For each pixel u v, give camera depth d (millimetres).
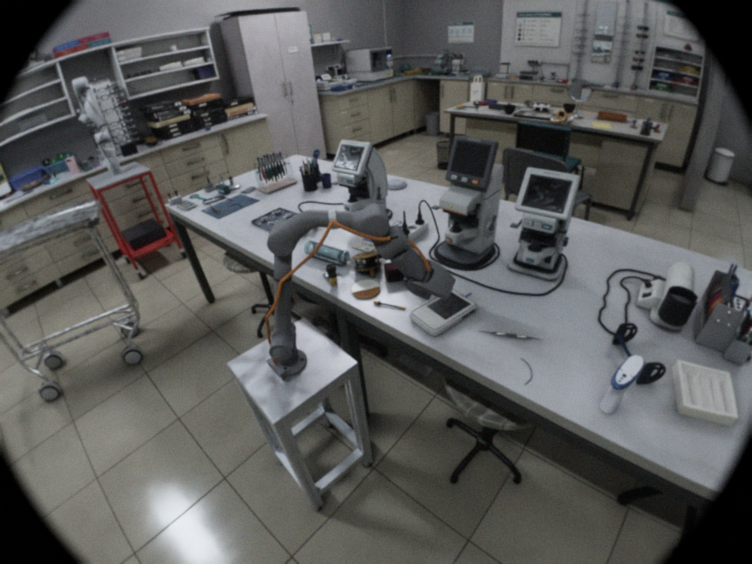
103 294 2681
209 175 3509
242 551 1215
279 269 881
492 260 1291
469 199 1143
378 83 4669
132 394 1853
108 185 2390
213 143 3422
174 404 1789
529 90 4470
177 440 1615
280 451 1407
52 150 2826
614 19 3659
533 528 1206
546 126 2598
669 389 792
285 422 970
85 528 1253
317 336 1197
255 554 1206
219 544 1236
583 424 753
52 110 2701
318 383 1038
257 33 3497
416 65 5761
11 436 1607
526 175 1047
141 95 3090
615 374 704
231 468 1493
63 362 2080
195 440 1615
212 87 3746
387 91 4883
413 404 1699
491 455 1459
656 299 985
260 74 3702
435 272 949
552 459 1412
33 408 1779
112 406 1790
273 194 2012
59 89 2679
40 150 2747
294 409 974
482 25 4757
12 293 2493
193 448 1579
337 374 1059
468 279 1211
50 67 2540
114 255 3205
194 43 3418
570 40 4123
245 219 1767
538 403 811
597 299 1083
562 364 895
